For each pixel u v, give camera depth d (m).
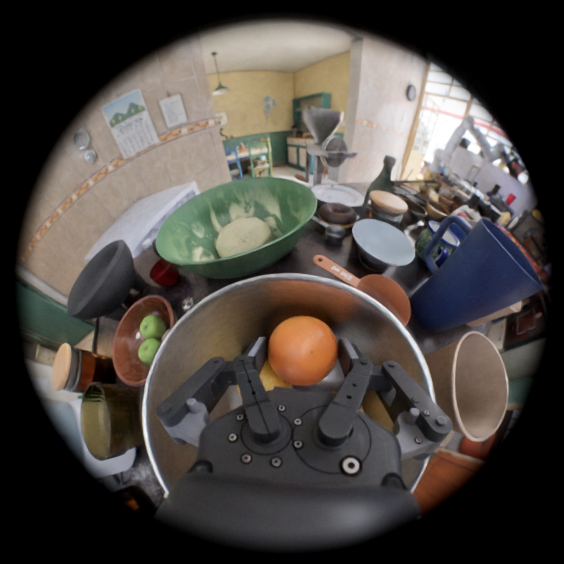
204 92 0.426
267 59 0.970
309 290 0.139
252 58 0.892
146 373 0.157
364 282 0.203
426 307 0.177
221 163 0.892
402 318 0.167
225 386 0.089
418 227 0.351
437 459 0.312
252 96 1.846
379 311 0.110
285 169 3.386
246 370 0.084
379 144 1.196
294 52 0.787
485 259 0.077
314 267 0.277
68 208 0.384
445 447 0.357
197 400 0.060
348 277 0.193
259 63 1.079
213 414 0.124
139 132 0.419
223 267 0.174
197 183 0.922
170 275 0.249
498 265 0.063
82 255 0.657
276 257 0.206
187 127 0.569
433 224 0.230
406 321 0.153
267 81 1.615
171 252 0.209
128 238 0.417
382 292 0.209
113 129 0.299
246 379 0.069
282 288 0.142
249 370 0.084
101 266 0.216
